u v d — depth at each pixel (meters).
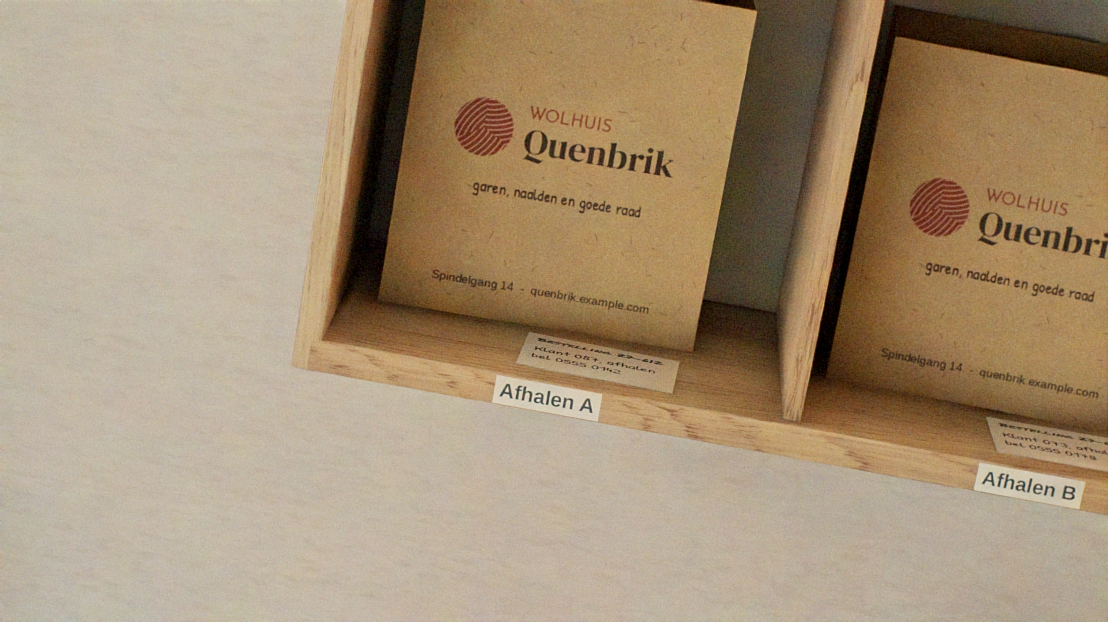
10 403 2.291
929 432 2.018
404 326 2.041
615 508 2.289
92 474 2.303
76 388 2.285
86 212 2.248
